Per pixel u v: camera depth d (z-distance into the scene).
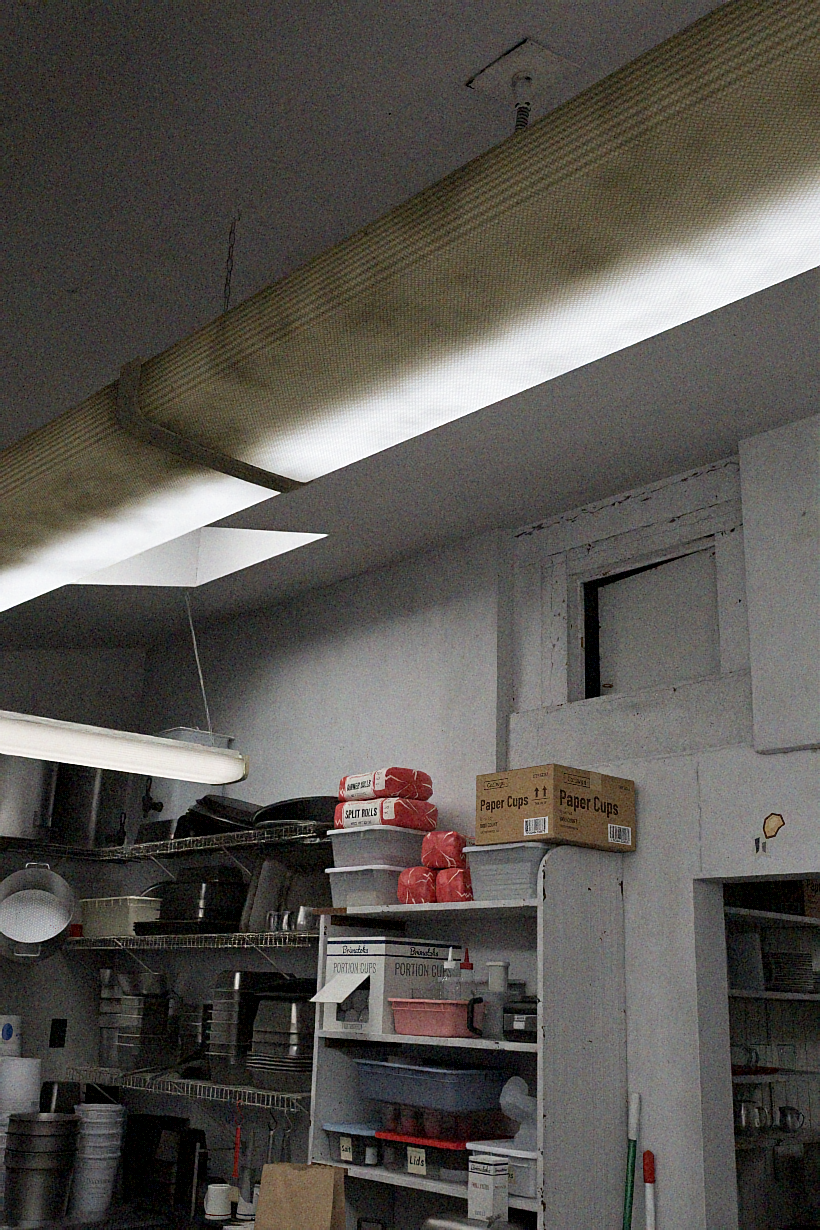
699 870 3.249
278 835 4.318
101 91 1.404
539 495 3.746
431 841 3.602
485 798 3.404
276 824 4.081
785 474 3.283
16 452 1.701
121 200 1.652
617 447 3.308
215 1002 4.157
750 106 0.929
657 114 0.957
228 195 1.678
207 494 1.682
